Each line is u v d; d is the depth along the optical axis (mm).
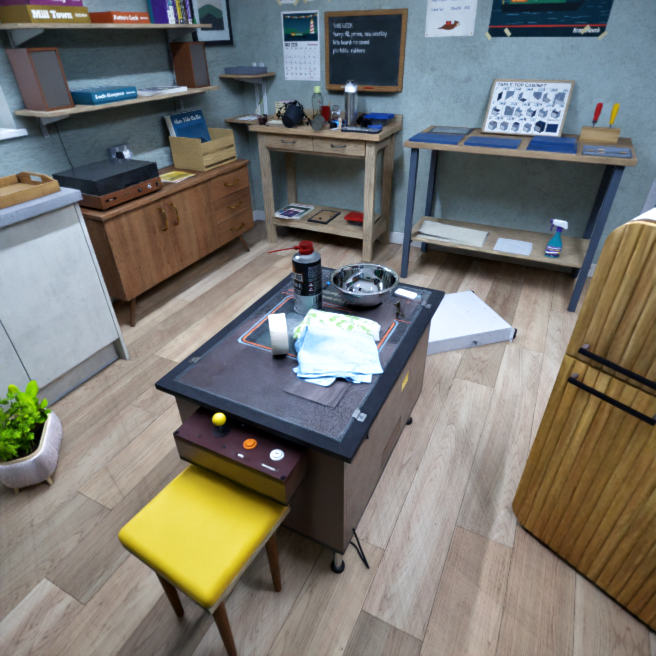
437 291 1643
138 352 2438
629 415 1088
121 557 1481
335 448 1033
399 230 3558
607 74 2504
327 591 1380
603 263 1009
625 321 1016
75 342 2071
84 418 2024
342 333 1328
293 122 2995
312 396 1174
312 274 1432
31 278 1817
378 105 3145
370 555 1472
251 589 1389
